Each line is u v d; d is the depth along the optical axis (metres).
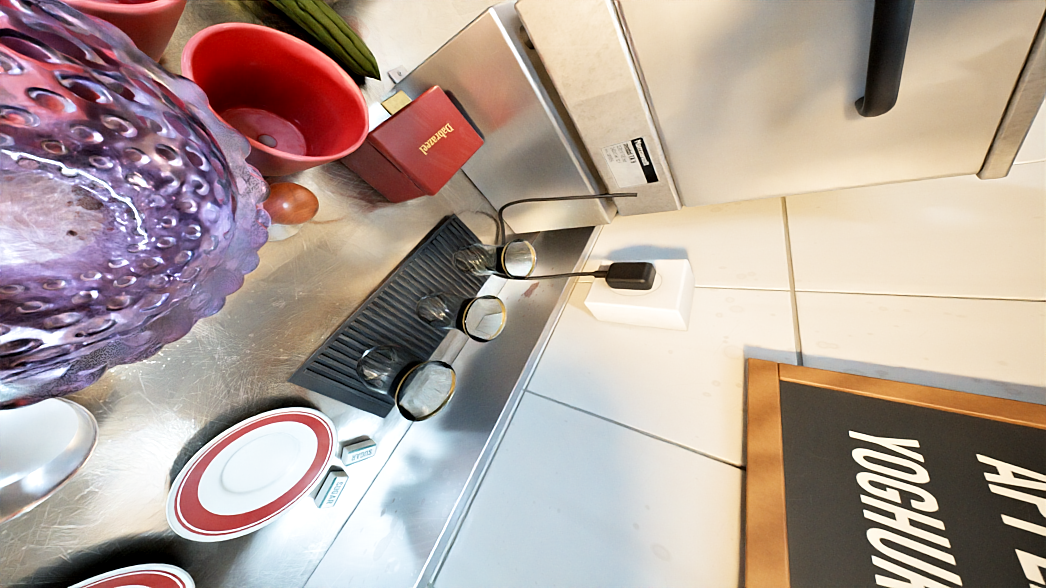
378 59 0.345
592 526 0.215
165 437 0.211
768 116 0.231
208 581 0.222
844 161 0.234
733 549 0.177
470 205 0.434
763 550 0.163
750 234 0.344
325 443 0.270
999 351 0.187
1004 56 0.165
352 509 0.296
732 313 0.284
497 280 0.465
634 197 0.345
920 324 0.214
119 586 0.186
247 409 0.244
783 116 0.227
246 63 0.202
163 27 0.166
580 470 0.245
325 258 0.292
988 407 0.164
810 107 0.216
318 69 0.215
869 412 0.186
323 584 0.257
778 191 0.274
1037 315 0.191
